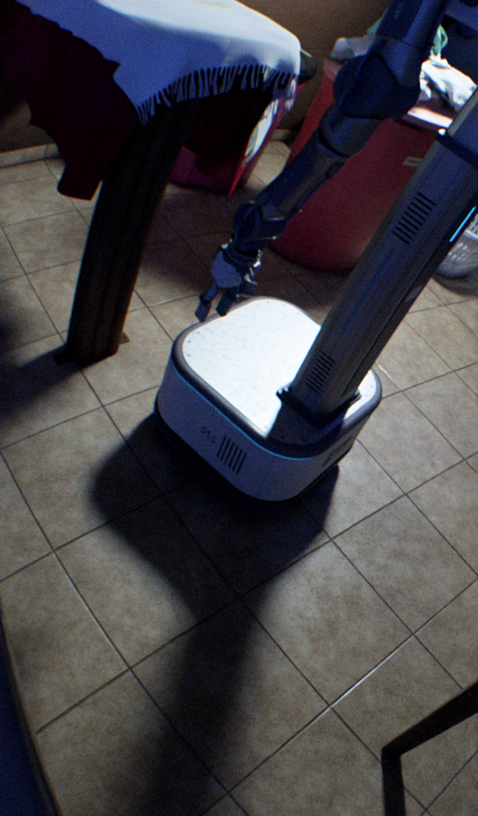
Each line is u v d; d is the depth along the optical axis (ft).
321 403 4.221
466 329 7.911
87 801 2.929
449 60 7.935
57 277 4.651
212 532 4.392
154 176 3.405
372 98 2.210
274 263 6.512
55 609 3.397
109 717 3.283
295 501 4.678
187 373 3.916
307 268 6.795
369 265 3.476
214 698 3.761
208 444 4.199
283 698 4.041
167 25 2.290
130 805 3.077
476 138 2.850
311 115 5.498
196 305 5.491
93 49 2.363
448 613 5.241
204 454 4.275
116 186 3.219
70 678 3.249
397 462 5.868
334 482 5.310
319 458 4.354
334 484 5.298
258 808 3.531
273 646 4.205
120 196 3.287
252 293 3.122
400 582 5.137
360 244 6.801
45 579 3.445
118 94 2.509
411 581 5.206
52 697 3.116
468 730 4.722
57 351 4.305
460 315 8.037
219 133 3.835
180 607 3.950
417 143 5.624
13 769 1.064
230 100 3.657
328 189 5.914
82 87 2.526
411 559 5.333
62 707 3.126
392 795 4.087
